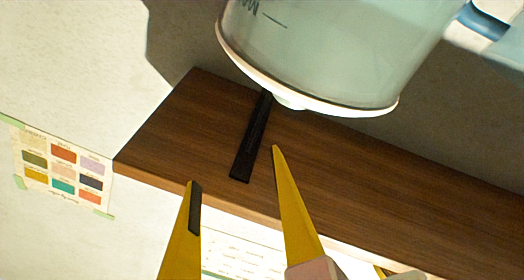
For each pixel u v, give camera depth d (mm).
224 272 816
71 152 620
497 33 239
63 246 872
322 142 424
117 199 695
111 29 445
